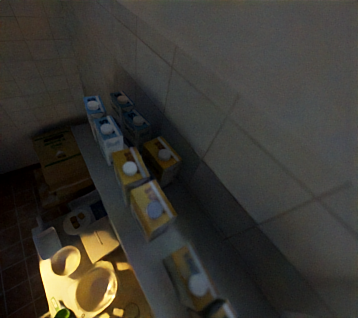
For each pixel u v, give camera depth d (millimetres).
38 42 1260
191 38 319
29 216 1786
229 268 431
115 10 529
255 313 381
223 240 473
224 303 274
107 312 837
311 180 232
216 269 423
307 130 215
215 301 300
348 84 169
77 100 1787
